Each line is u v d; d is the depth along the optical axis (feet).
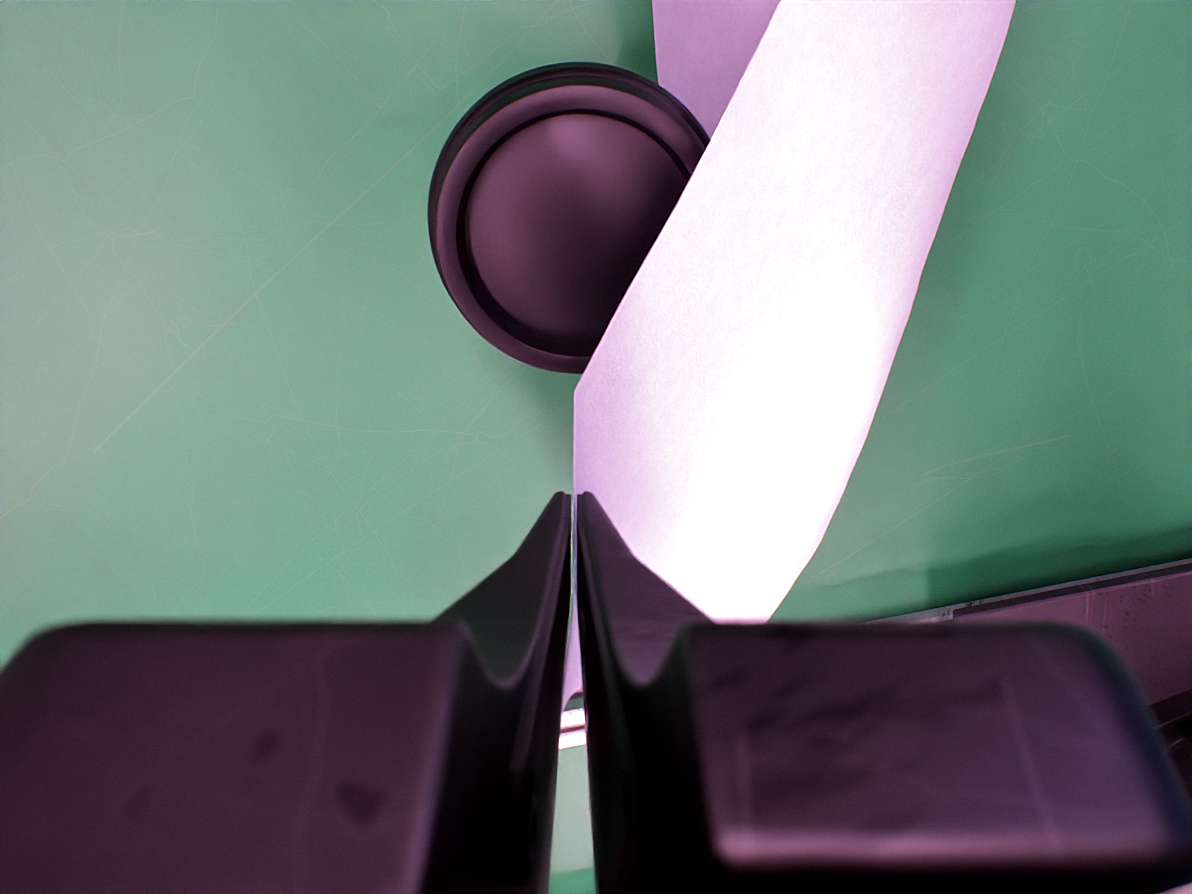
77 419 0.995
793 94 0.564
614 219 0.563
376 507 1.069
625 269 0.580
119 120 0.850
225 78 0.837
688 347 0.602
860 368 0.822
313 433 1.018
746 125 0.536
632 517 0.642
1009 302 0.985
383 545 1.096
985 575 1.166
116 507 1.051
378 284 0.939
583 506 0.452
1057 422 1.061
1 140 0.853
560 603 0.358
